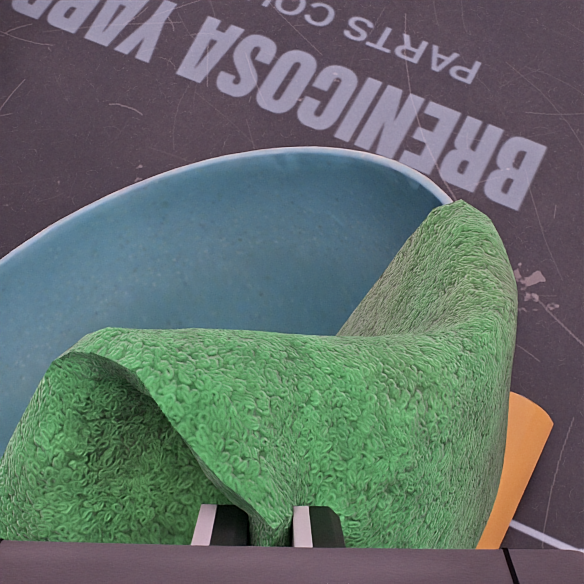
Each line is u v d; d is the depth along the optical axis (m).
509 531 0.416
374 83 0.515
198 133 0.501
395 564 0.154
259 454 0.214
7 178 0.489
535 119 0.506
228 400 0.213
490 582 0.148
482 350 0.256
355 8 0.536
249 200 0.389
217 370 0.216
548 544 0.413
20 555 0.153
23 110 0.506
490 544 0.385
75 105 0.508
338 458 0.229
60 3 0.537
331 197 0.374
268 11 0.535
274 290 0.403
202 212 0.395
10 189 0.486
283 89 0.513
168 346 0.218
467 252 0.289
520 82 0.516
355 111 0.507
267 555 0.156
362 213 0.368
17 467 0.230
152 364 0.213
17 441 0.231
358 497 0.232
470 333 0.259
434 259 0.300
